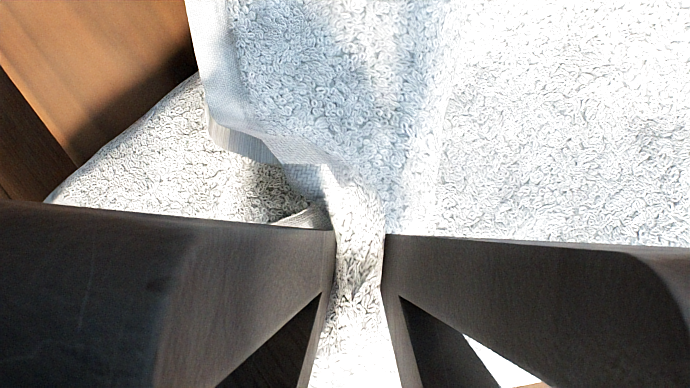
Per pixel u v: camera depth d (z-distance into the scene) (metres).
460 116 0.128
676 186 0.115
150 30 0.144
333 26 0.107
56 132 0.148
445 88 0.109
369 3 0.103
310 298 0.070
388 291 0.091
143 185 0.128
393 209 0.104
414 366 0.072
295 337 0.074
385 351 0.125
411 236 0.077
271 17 0.112
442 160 0.124
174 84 0.145
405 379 0.077
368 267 0.087
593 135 0.123
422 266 0.070
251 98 0.112
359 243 0.089
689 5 0.121
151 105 0.146
